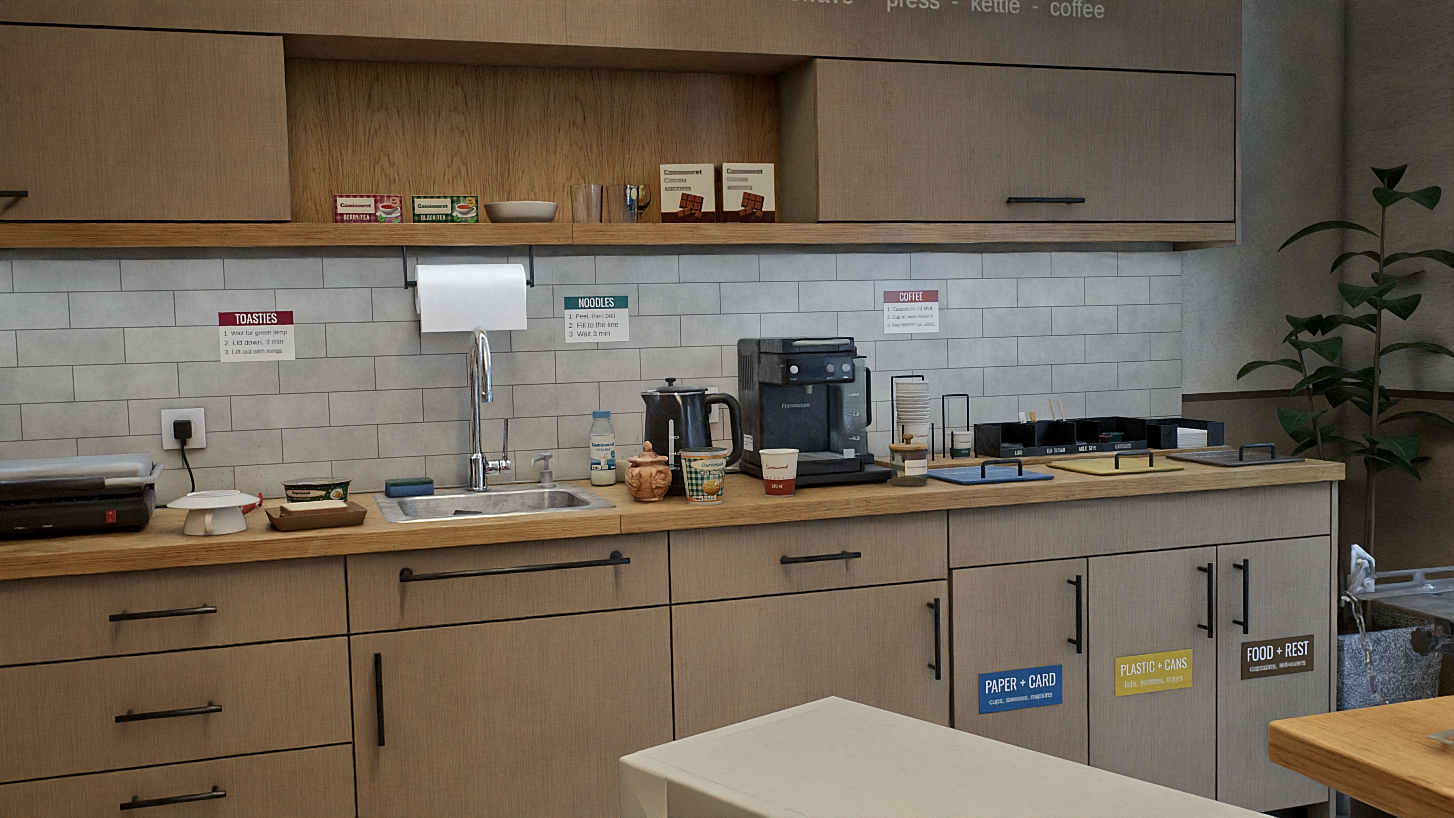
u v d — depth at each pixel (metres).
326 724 2.406
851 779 1.447
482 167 3.002
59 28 2.498
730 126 3.180
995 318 3.425
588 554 2.540
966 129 3.104
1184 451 3.330
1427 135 3.483
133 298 2.783
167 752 2.324
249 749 2.366
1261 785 3.075
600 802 2.577
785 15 2.948
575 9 2.801
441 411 2.997
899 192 3.059
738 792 1.416
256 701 2.365
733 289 3.197
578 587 2.538
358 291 2.925
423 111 2.954
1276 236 3.702
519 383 3.048
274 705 2.375
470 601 2.475
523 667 2.513
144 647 2.302
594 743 2.566
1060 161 3.187
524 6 2.767
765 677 2.670
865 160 3.028
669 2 2.863
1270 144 3.678
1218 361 3.666
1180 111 3.285
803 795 1.402
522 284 2.882
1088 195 3.217
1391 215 3.607
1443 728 0.977
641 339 3.133
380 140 2.929
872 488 2.820
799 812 1.354
